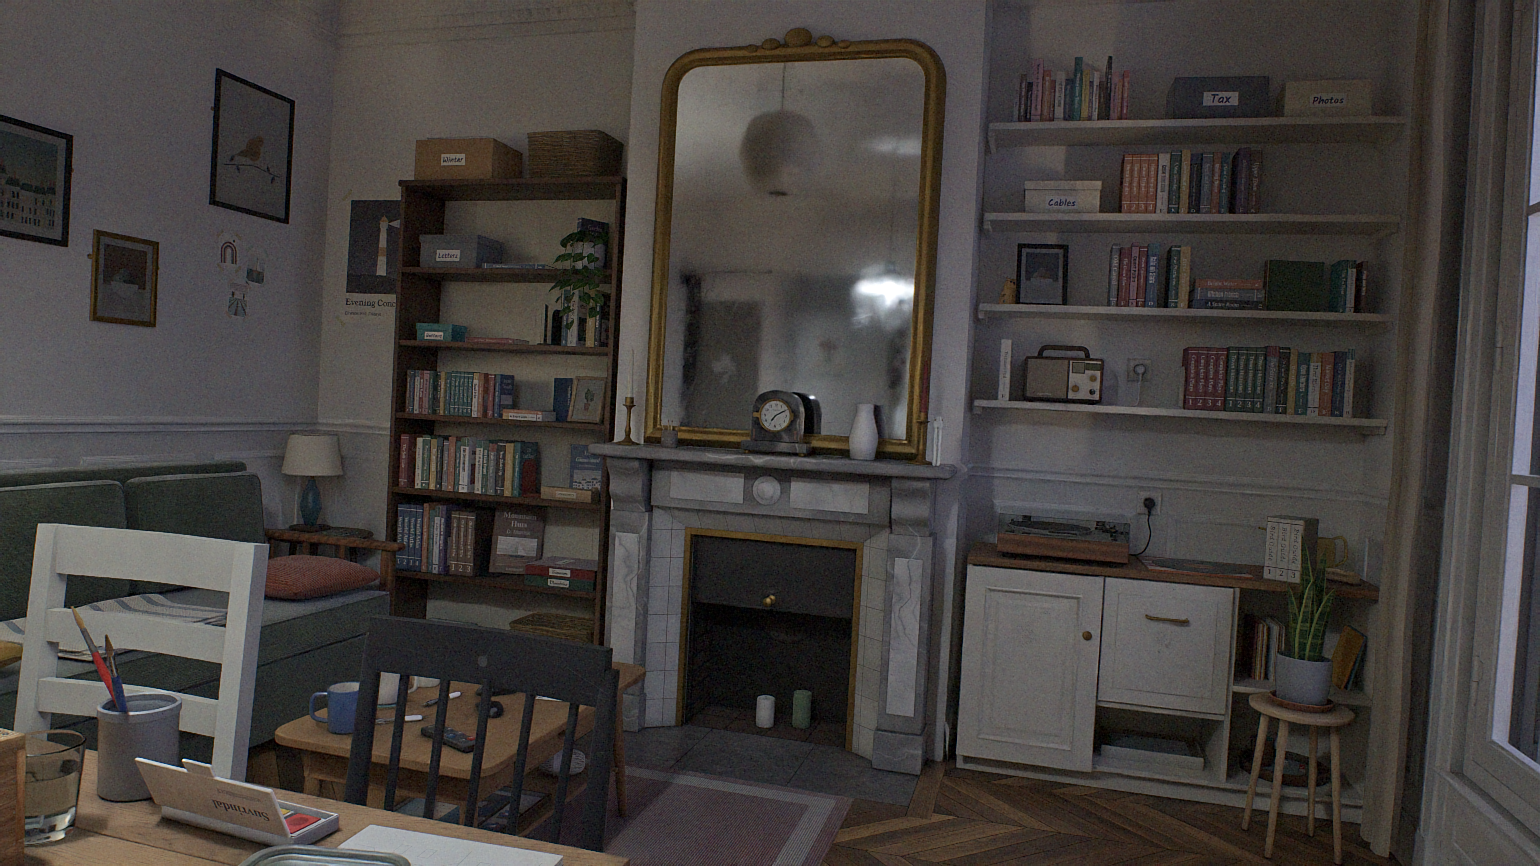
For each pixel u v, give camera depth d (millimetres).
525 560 4100
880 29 3448
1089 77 3429
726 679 3908
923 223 3375
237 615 1474
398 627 1362
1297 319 3215
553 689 1292
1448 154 2757
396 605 4120
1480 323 2484
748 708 3885
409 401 4059
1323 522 3393
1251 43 3442
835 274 3483
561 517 4145
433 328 4038
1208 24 3479
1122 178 3365
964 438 3488
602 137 3829
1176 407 3340
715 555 3639
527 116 4214
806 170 3508
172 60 3647
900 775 3261
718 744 3469
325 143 4458
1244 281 3253
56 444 3300
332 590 3418
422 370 4203
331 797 2829
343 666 3416
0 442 3115
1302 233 3380
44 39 3169
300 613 3229
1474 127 2547
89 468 3195
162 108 3620
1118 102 3417
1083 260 3603
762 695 3733
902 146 3415
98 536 1547
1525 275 2348
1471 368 2518
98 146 3382
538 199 4148
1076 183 3409
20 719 1528
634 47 4077
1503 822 2181
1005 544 3284
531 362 4178
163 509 3339
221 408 3977
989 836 2814
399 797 2860
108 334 3466
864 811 2949
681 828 2750
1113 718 3553
